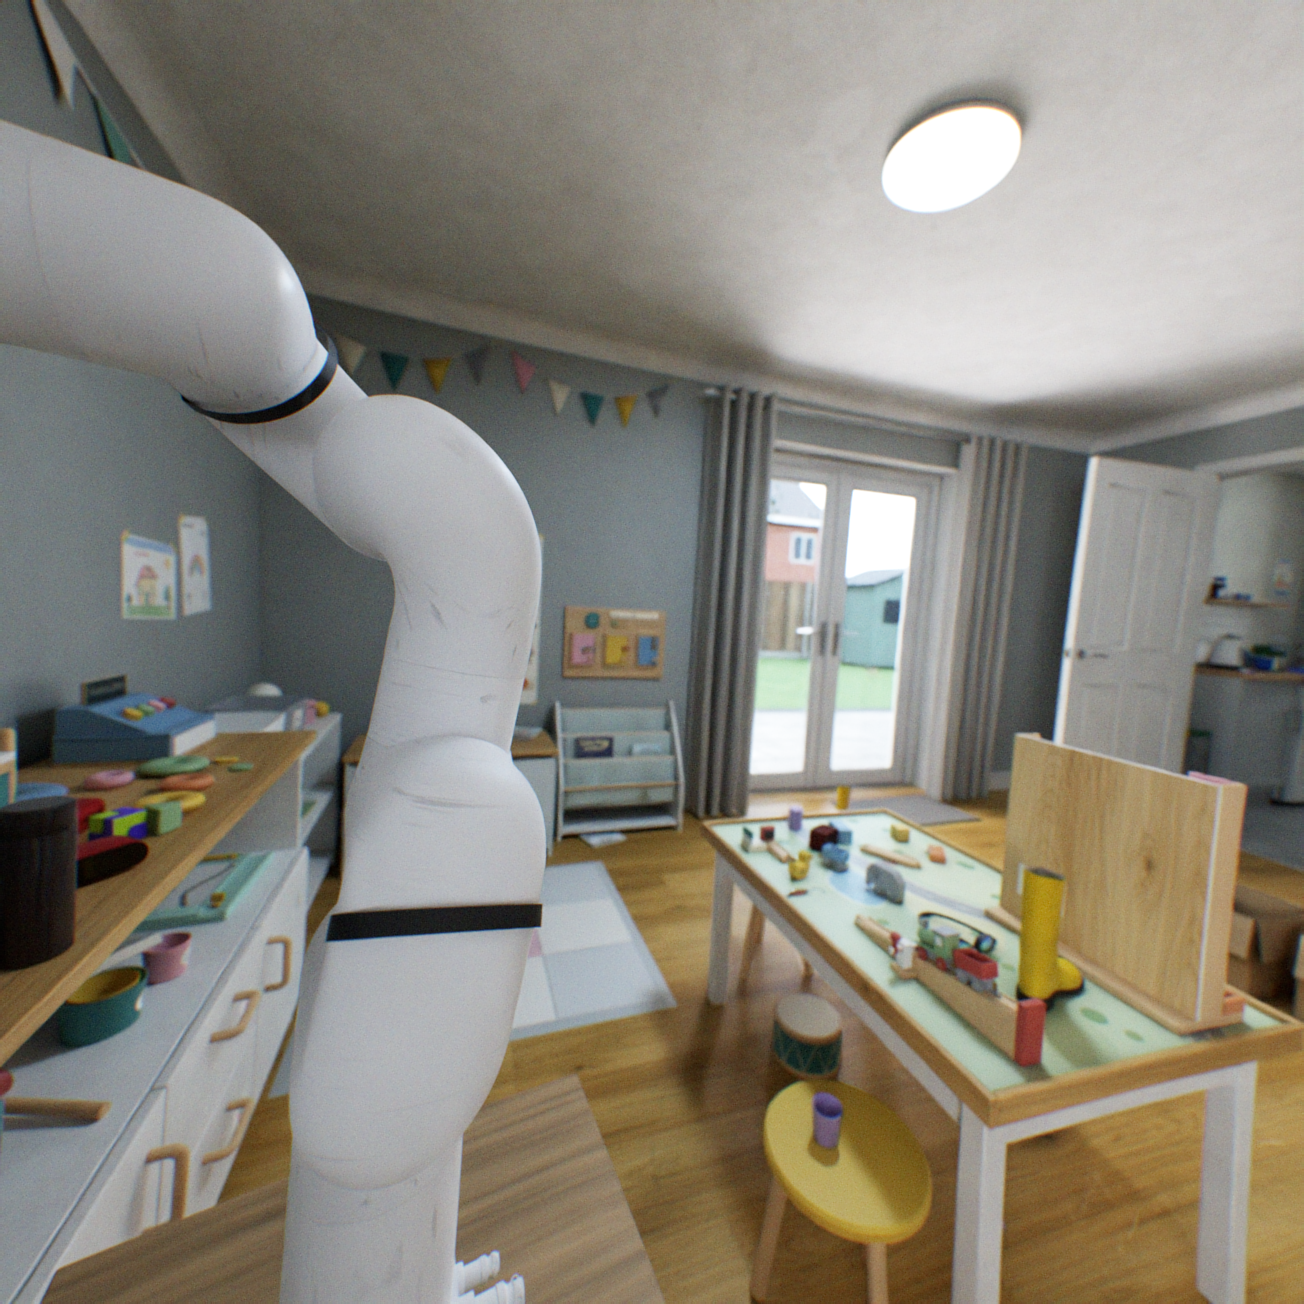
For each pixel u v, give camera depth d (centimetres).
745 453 318.2
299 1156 35.8
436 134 175.5
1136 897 111.5
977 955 102.9
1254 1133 151.2
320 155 188.7
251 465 247.3
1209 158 172.8
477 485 32.0
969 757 381.8
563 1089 63.6
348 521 32.4
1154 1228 125.7
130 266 27.3
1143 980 110.7
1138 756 354.7
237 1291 46.5
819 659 382.6
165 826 92.5
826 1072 152.8
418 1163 29.4
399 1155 28.7
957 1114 95.2
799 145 169.7
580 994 176.1
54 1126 80.8
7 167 25.7
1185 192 185.0
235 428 38.9
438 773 29.3
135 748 124.1
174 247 27.8
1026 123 161.1
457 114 168.0
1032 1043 92.1
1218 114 159.3
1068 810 122.8
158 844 89.1
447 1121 29.7
